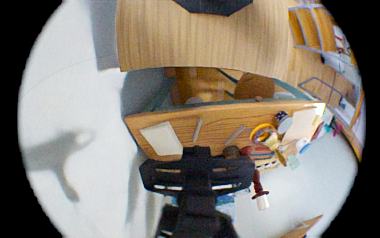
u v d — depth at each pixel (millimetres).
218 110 317
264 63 205
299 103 285
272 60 196
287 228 192
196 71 924
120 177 283
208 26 167
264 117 329
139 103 490
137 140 409
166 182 114
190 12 145
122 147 333
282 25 127
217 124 349
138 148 442
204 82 987
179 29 173
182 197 77
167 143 401
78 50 124
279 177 536
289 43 613
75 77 140
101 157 224
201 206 63
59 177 67
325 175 290
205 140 397
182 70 920
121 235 147
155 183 115
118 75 325
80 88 163
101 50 213
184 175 112
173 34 179
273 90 537
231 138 378
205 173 110
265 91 547
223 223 55
